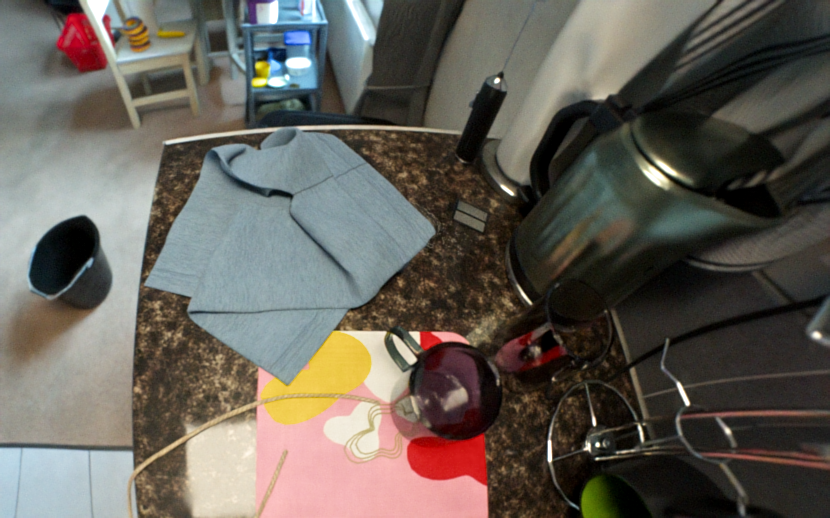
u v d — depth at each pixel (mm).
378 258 400
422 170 493
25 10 2327
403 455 348
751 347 273
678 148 219
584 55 286
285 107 1712
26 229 1491
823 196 206
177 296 399
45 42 2180
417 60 823
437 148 515
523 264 393
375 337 393
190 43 1419
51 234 1189
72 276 1378
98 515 1059
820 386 247
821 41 204
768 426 244
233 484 330
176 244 420
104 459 1140
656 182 224
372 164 490
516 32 520
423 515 326
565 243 322
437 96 897
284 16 1088
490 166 484
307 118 929
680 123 232
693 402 316
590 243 293
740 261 239
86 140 1743
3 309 1322
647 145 226
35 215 1526
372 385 373
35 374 1228
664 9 246
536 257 368
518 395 377
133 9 1345
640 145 229
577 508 319
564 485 339
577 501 332
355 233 402
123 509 1080
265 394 364
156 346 376
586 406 375
